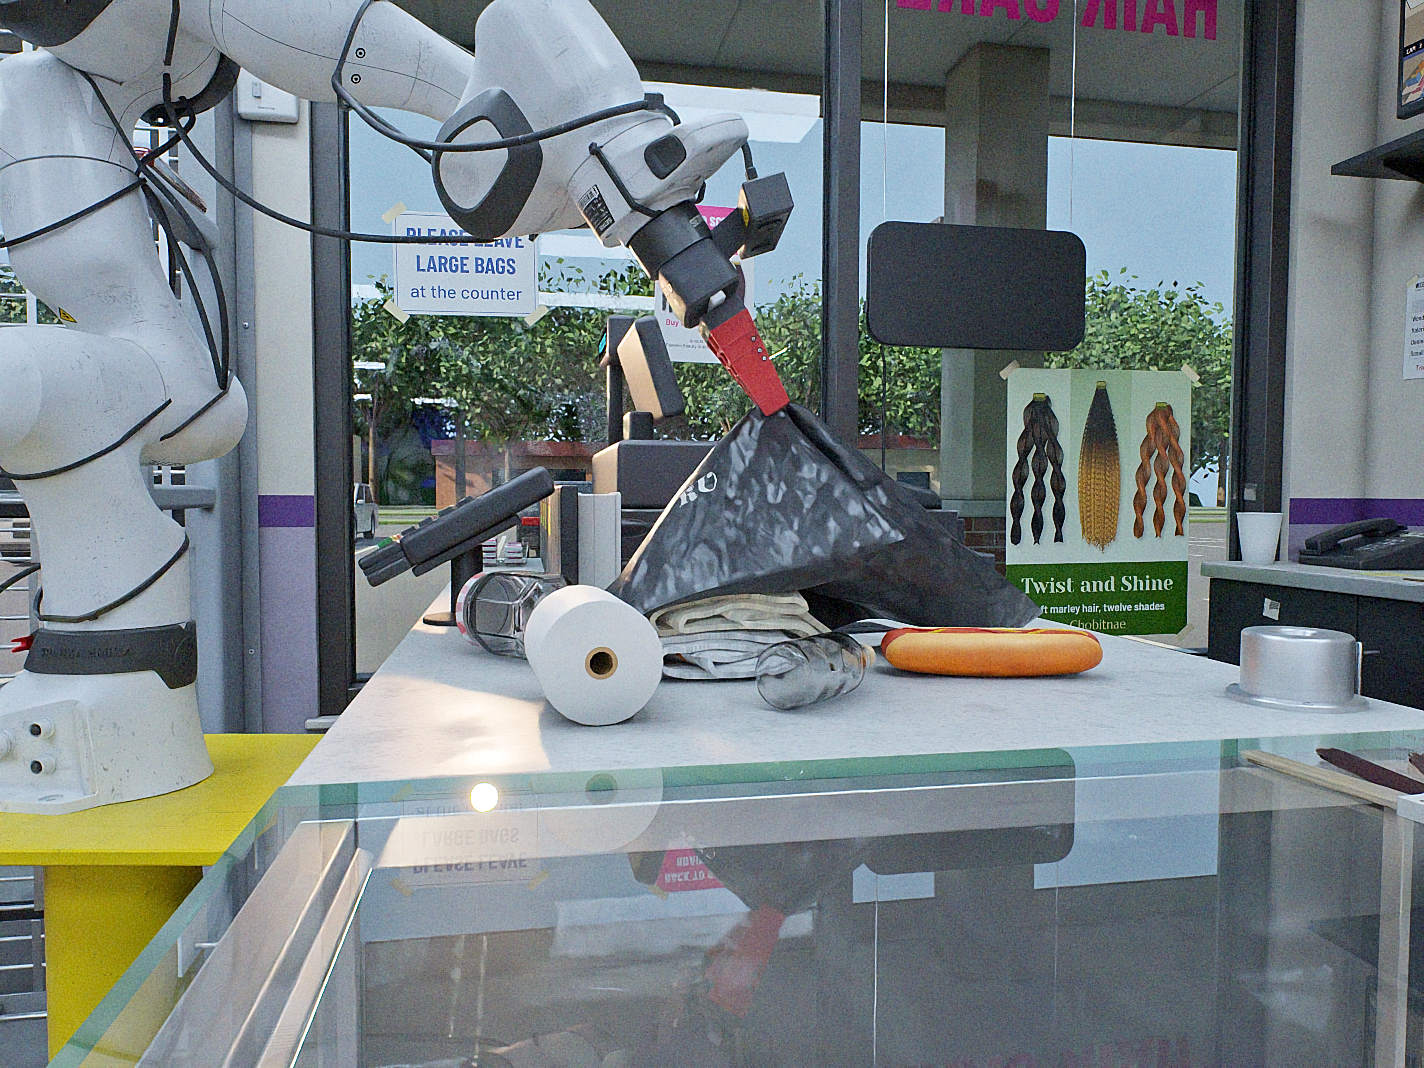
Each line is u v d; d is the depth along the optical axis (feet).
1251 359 7.459
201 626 5.111
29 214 2.615
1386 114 7.225
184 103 2.895
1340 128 7.243
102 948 2.666
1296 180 7.225
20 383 2.388
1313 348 7.286
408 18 2.627
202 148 5.438
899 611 2.443
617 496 2.981
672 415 3.605
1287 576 6.258
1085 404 7.274
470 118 2.248
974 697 1.976
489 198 2.307
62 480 2.542
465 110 2.284
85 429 2.519
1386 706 1.904
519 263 6.455
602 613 1.709
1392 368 7.187
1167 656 2.488
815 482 2.207
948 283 6.830
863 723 1.748
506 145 2.186
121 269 2.715
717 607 2.162
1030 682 2.136
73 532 2.607
